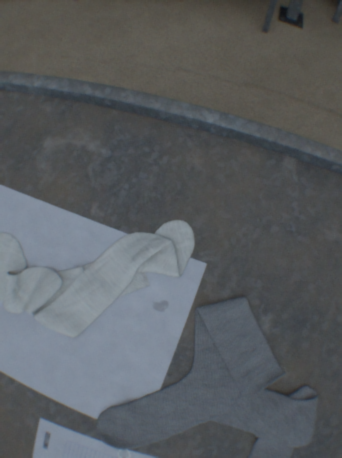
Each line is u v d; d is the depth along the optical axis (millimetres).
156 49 1552
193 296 573
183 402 528
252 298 573
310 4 1697
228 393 528
